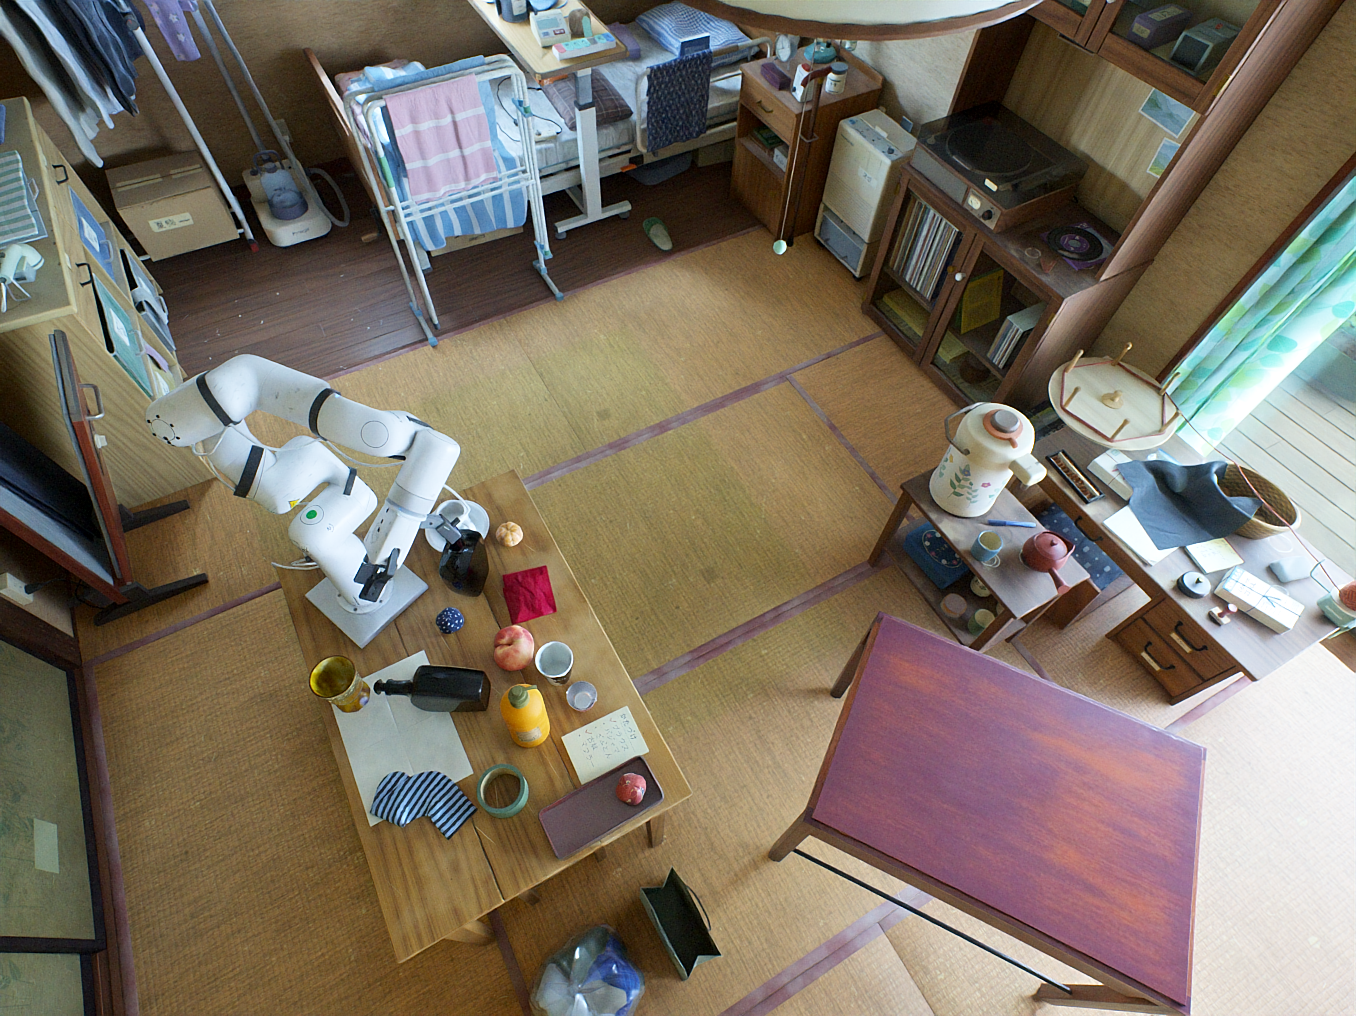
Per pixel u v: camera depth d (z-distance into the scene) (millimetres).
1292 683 2315
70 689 2236
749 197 3447
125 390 2273
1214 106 1815
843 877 1845
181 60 3062
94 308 2226
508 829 1409
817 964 1897
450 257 3352
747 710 2250
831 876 2007
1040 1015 1848
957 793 1580
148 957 1899
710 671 2315
